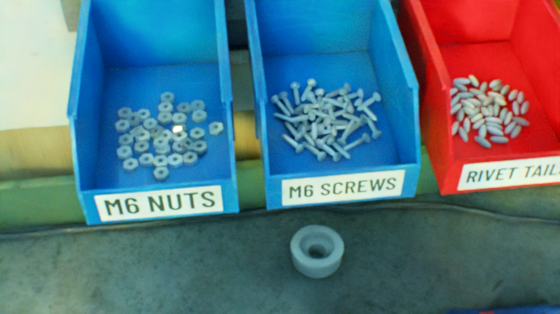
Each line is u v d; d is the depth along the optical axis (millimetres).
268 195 480
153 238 704
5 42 572
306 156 524
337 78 580
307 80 578
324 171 470
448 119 470
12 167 698
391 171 474
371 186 484
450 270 674
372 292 658
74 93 467
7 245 700
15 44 574
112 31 562
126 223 709
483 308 645
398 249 691
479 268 675
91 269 680
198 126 545
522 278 666
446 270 674
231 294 659
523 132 538
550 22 527
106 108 559
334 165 518
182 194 470
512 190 741
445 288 660
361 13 574
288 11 565
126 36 567
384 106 557
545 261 679
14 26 562
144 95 569
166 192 467
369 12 574
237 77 622
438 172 502
